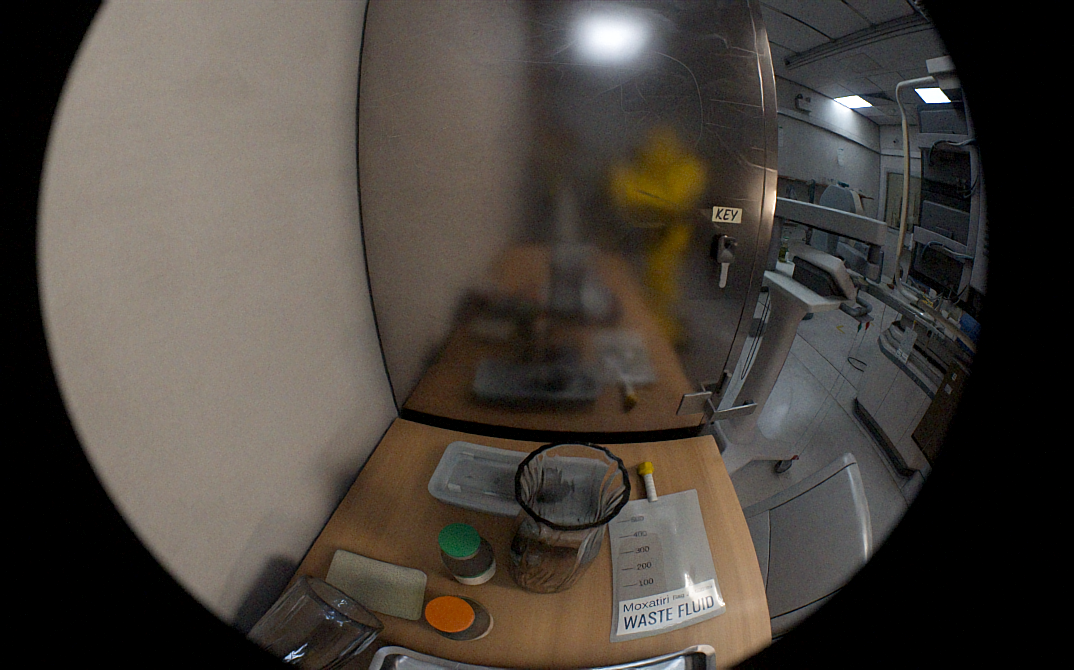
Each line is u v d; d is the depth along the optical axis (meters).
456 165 0.303
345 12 0.240
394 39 0.276
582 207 0.294
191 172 0.117
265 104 0.176
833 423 0.797
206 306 0.134
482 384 0.368
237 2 0.105
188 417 0.093
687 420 0.339
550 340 0.336
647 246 0.293
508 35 0.260
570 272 0.312
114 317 0.050
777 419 1.055
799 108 2.526
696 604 0.081
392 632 0.076
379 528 0.207
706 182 0.266
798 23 1.242
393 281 0.349
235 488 0.108
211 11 0.085
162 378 0.081
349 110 0.295
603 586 0.143
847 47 0.976
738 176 0.257
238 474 0.118
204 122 0.120
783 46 1.754
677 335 0.311
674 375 0.324
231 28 0.112
